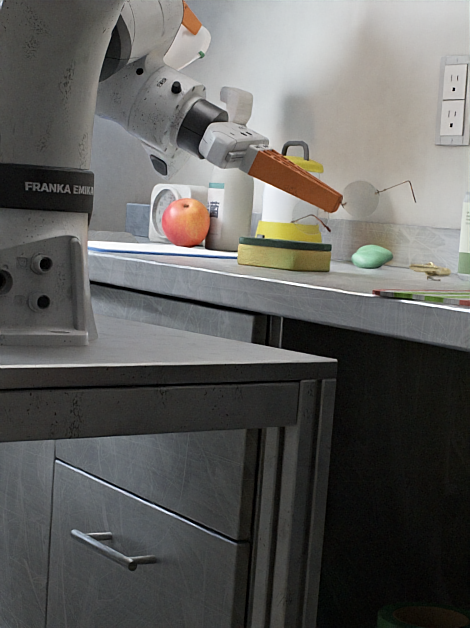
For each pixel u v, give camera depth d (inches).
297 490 44.43
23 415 37.58
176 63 78.90
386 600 58.75
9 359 38.39
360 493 57.34
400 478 58.42
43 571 71.07
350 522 57.22
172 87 58.51
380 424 57.52
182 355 42.76
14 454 74.48
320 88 82.24
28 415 37.69
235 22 90.54
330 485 56.45
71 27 42.70
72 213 44.36
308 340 55.09
